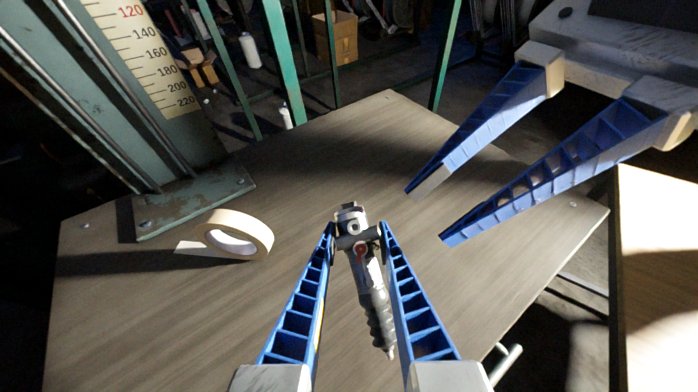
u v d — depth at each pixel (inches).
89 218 13.80
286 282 10.99
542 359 34.46
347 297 10.47
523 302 10.09
